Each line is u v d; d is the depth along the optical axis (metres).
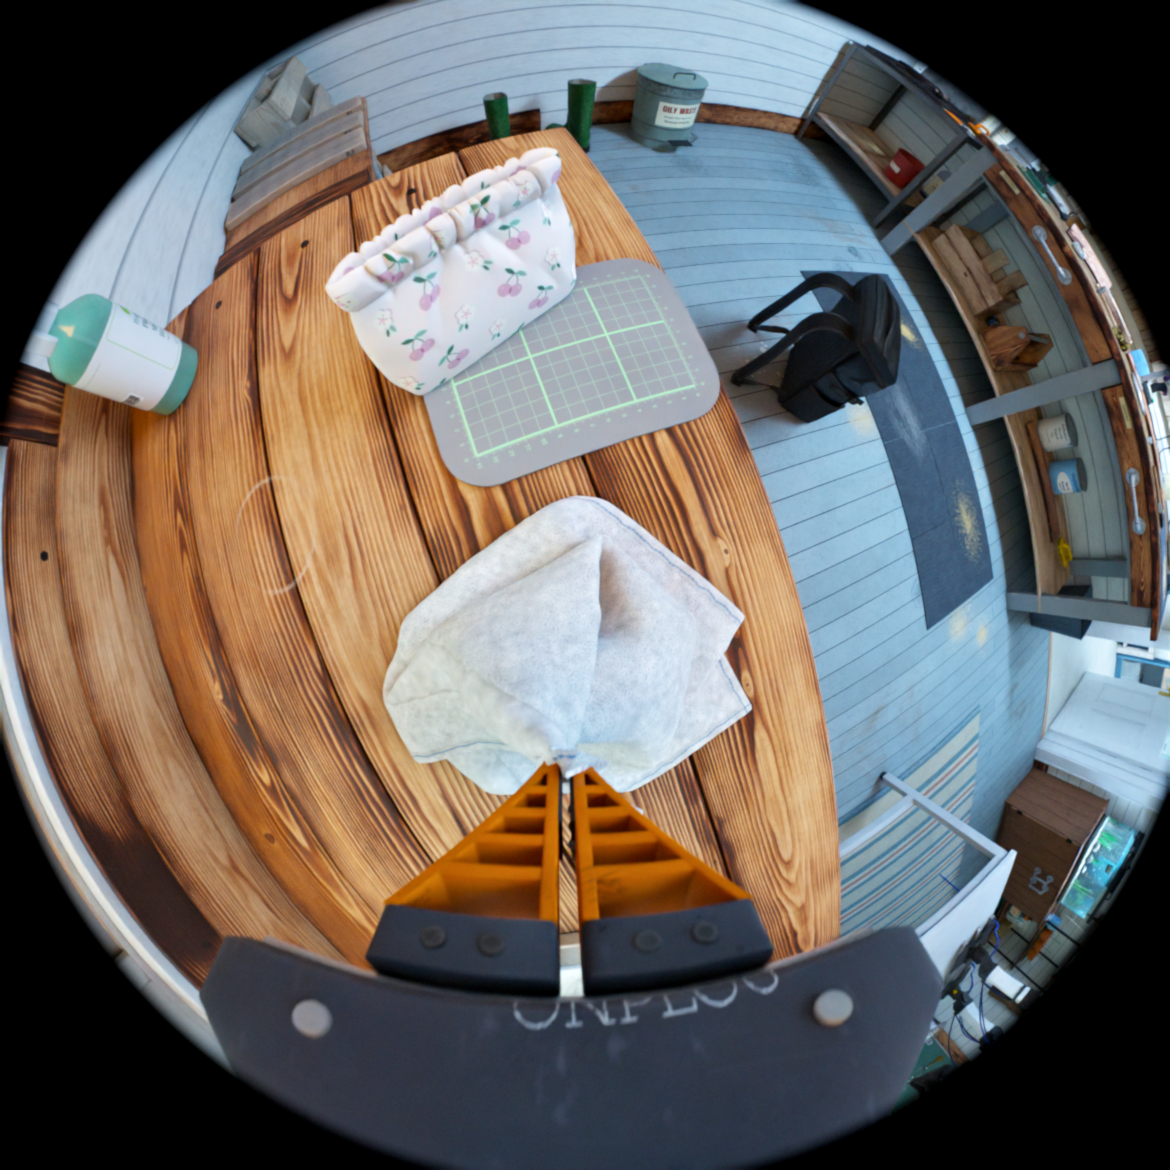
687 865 0.065
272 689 0.211
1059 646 1.298
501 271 0.151
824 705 1.156
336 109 0.279
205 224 0.249
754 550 0.227
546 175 0.111
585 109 0.746
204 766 0.209
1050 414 0.928
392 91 0.517
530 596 0.176
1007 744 1.285
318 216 0.190
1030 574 1.231
